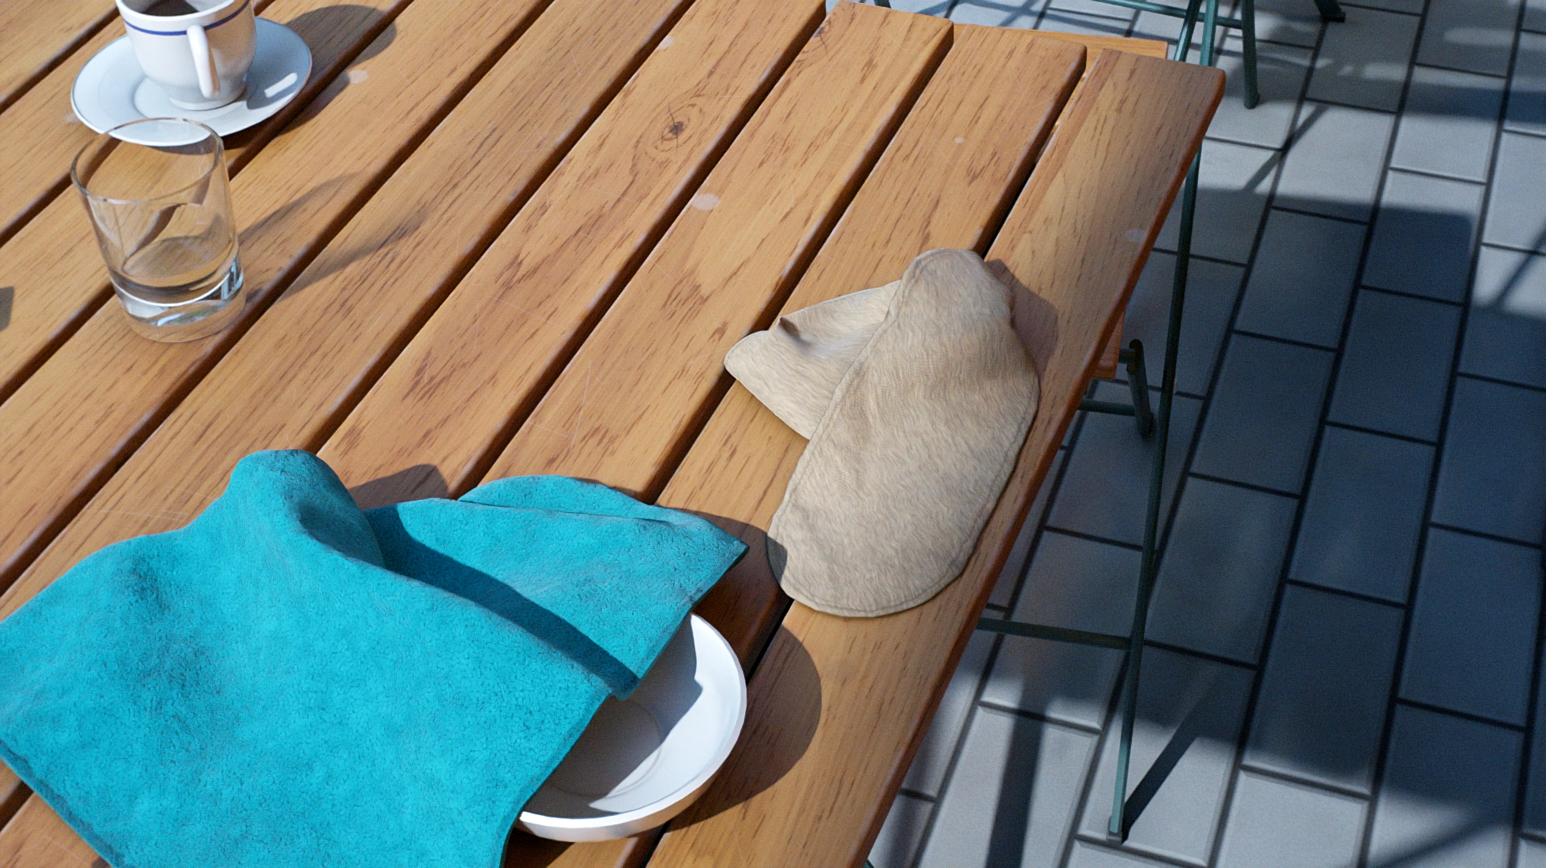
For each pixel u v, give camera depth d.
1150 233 0.931
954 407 0.840
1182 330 2.001
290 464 0.767
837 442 0.823
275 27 1.058
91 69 1.036
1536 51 2.333
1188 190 1.445
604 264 0.926
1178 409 1.919
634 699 0.731
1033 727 1.652
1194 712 1.657
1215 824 1.577
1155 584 1.760
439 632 0.701
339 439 0.847
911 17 1.068
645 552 0.753
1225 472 1.856
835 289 0.907
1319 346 1.977
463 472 0.831
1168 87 1.012
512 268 0.926
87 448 0.848
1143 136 0.983
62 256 0.944
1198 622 1.727
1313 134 2.231
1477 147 2.204
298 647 0.737
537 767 0.675
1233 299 2.033
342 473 0.832
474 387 0.868
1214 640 1.712
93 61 1.040
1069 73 1.026
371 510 0.794
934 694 0.740
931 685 0.741
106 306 0.916
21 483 0.834
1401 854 1.552
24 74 1.058
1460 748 1.622
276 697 0.732
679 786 0.696
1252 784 1.604
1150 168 0.964
